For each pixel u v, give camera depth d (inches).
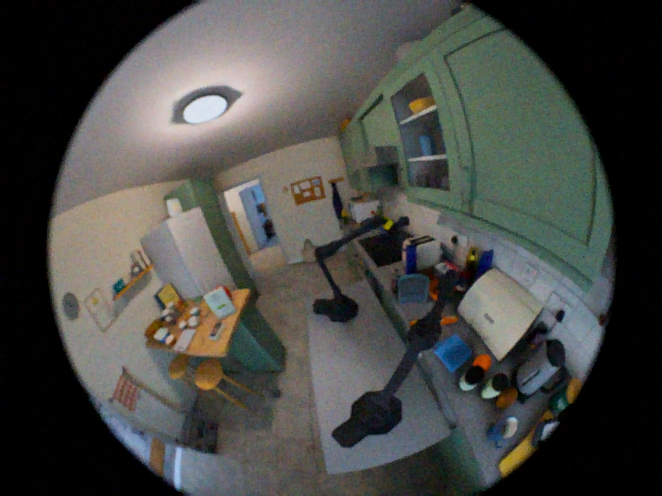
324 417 17.32
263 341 50.18
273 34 8.97
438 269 35.65
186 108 18.04
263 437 27.63
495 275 20.93
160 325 34.08
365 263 54.21
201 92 16.73
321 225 132.93
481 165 14.00
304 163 111.14
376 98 30.19
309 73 25.50
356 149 62.44
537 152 4.91
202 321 38.85
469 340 19.17
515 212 10.80
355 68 25.20
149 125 13.74
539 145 4.21
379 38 12.34
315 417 35.87
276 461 19.13
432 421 12.03
